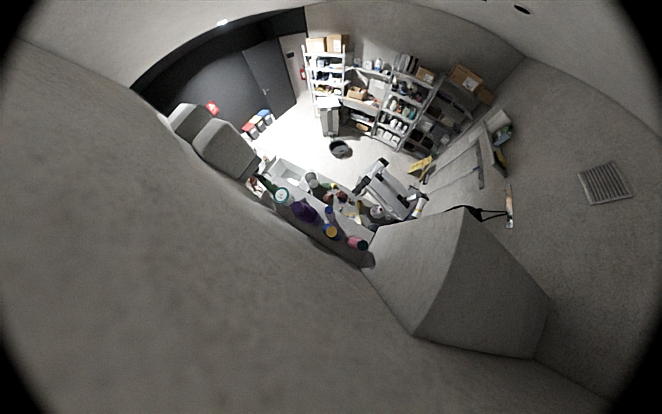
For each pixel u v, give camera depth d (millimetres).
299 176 1891
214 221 154
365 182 1093
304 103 3296
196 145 474
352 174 2439
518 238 261
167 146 200
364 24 759
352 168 2477
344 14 693
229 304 62
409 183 2307
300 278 186
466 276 137
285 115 3174
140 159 73
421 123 1608
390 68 1256
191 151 432
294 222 791
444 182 1426
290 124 3013
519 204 302
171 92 766
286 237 393
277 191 721
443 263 167
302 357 51
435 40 537
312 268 266
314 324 95
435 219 265
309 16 810
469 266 141
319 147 2684
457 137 1259
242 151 693
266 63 1647
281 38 1531
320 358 55
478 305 110
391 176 1404
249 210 380
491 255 135
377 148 2587
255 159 844
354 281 337
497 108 504
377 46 1011
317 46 1179
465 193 920
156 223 56
